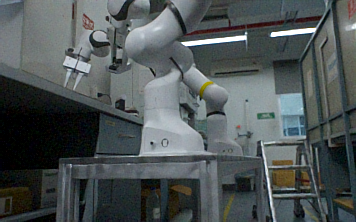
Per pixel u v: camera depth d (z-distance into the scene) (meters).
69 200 0.735
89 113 1.041
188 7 0.820
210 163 0.624
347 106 2.179
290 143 2.682
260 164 1.625
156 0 3.754
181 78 0.920
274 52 6.167
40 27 1.692
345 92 2.198
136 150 1.362
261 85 6.114
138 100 2.273
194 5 0.818
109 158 0.712
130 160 0.691
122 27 1.227
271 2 3.537
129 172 0.689
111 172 0.706
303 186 4.861
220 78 6.331
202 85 1.593
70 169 0.748
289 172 5.126
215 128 1.567
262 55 6.212
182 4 0.820
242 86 6.198
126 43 0.845
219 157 0.645
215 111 1.636
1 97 0.790
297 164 2.848
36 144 1.067
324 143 2.862
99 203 0.995
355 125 2.045
